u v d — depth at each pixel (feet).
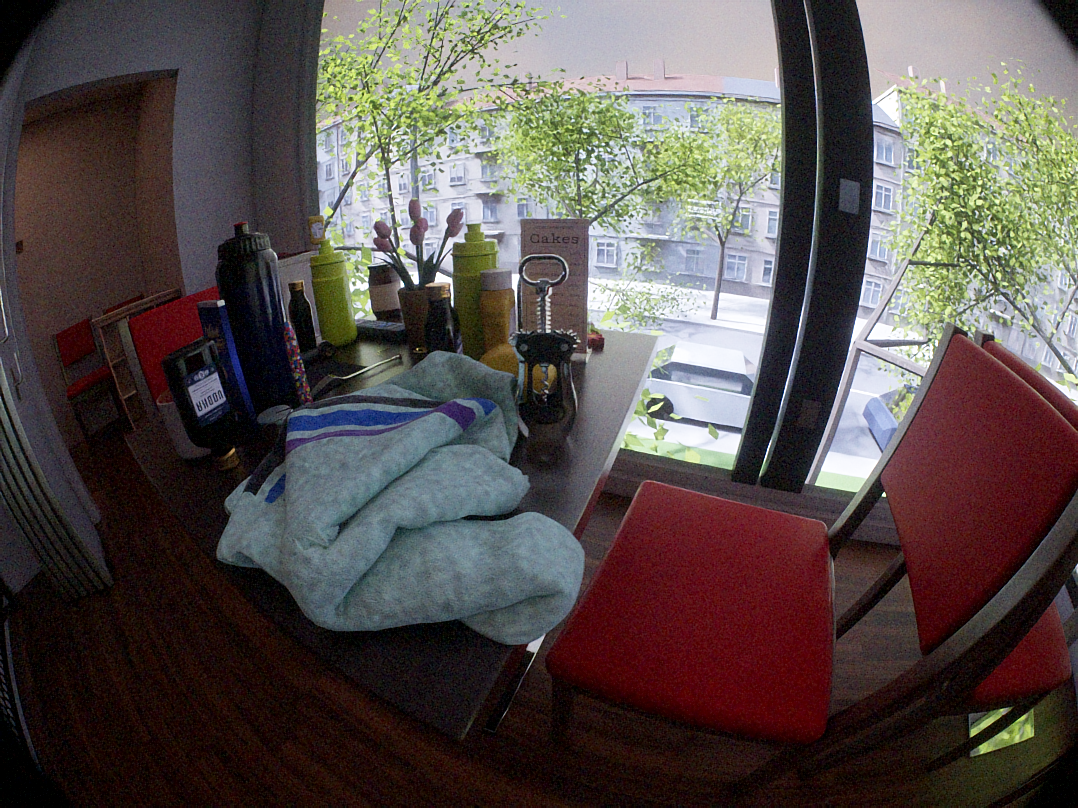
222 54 3.149
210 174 4.146
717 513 2.064
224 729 1.539
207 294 2.610
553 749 1.969
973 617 0.518
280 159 4.522
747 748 1.763
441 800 1.539
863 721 0.730
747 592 1.541
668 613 1.496
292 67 3.676
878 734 1.030
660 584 1.648
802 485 3.633
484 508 0.825
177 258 4.213
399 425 1.013
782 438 3.541
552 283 1.073
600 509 4.344
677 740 1.949
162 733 1.164
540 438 1.293
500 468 0.936
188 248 4.244
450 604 0.619
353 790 1.470
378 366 1.902
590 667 1.297
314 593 0.562
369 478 0.748
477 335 1.824
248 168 4.790
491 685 0.556
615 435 1.303
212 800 0.878
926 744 1.083
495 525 0.844
